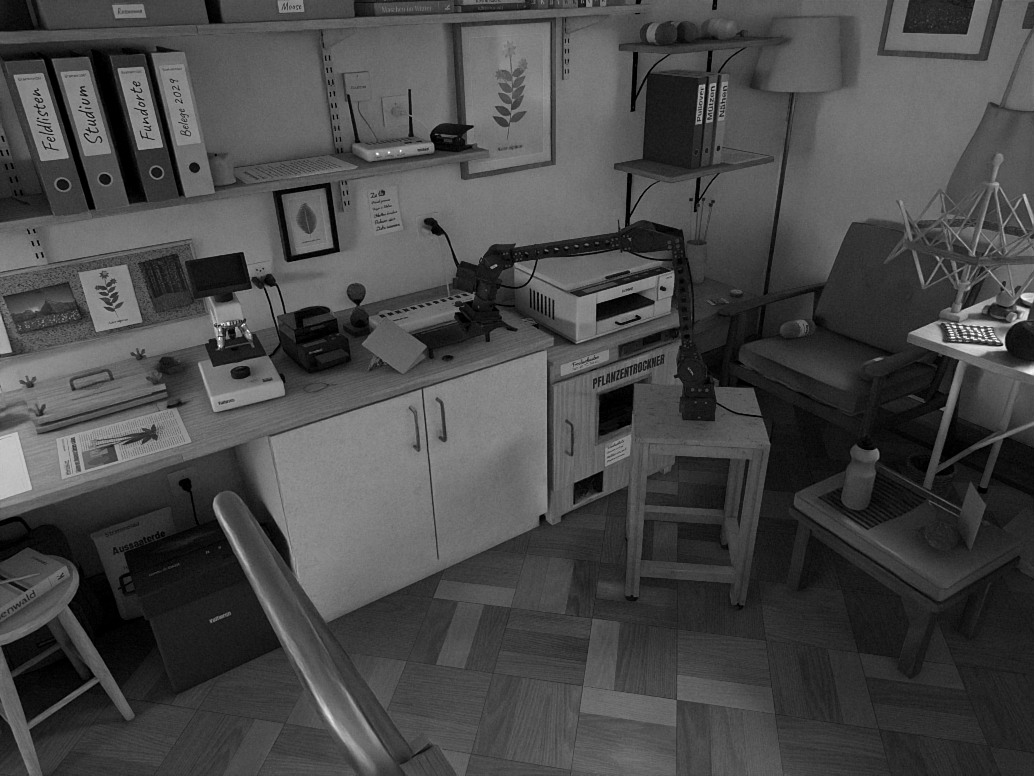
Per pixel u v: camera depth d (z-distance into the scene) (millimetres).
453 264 2655
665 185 3087
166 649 1974
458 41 2321
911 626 1987
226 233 2179
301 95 2150
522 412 2325
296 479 1958
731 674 2065
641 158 2959
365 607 2321
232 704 2018
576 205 2865
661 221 3153
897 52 2835
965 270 2267
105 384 1944
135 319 2112
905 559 1941
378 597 2349
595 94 2720
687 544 2546
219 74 2013
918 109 2858
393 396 2040
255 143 2130
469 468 2290
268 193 2203
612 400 3093
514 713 1971
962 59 2658
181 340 2224
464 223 2616
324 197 2279
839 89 3097
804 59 2824
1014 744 1863
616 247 1940
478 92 2434
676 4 2770
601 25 2623
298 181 1965
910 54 2798
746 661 2104
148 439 1776
